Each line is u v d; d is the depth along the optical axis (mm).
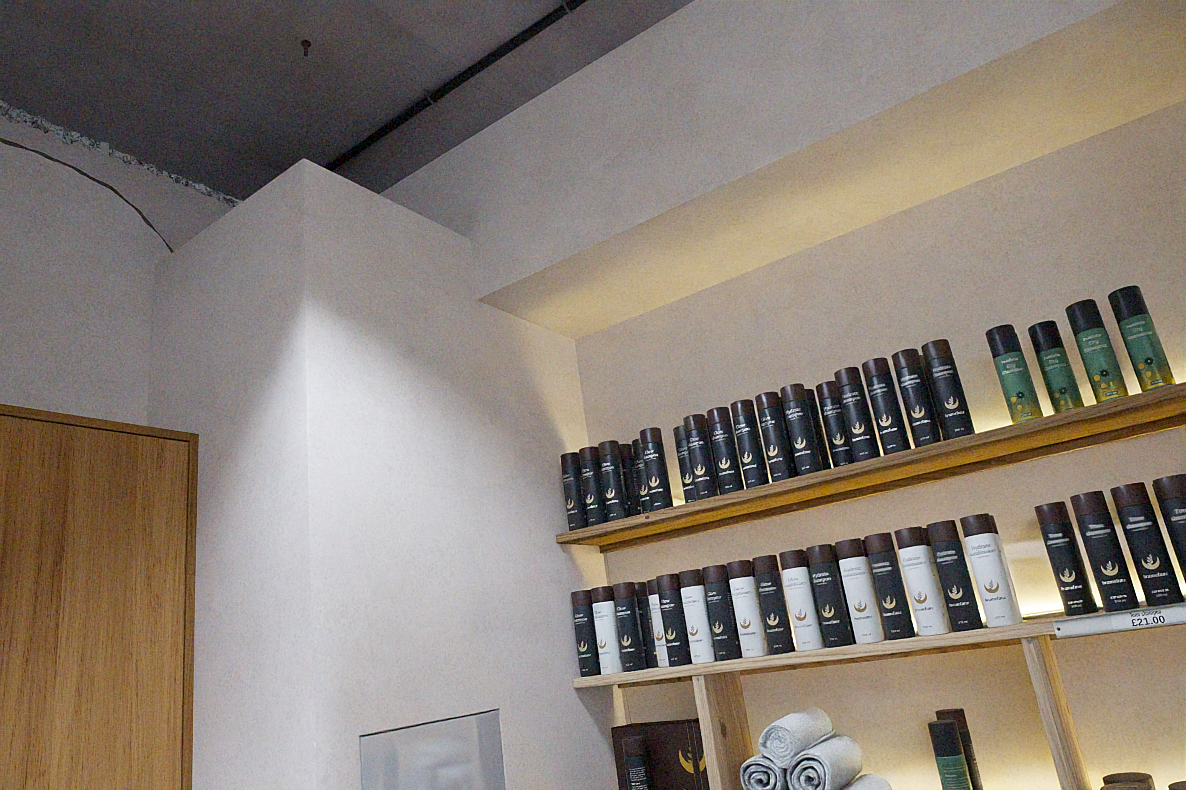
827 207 1706
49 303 1658
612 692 1916
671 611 1701
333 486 1412
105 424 1467
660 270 1894
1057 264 1558
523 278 1842
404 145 2039
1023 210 1613
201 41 1624
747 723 1722
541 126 1898
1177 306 1427
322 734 1253
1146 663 1356
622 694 1945
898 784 1550
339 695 1299
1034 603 1474
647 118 1712
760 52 1574
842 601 1511
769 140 1524
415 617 1480
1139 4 1213
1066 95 1421
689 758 1692
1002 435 1376
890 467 1496
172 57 1653
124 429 1493
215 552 1500
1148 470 1408
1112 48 1308
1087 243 1533
